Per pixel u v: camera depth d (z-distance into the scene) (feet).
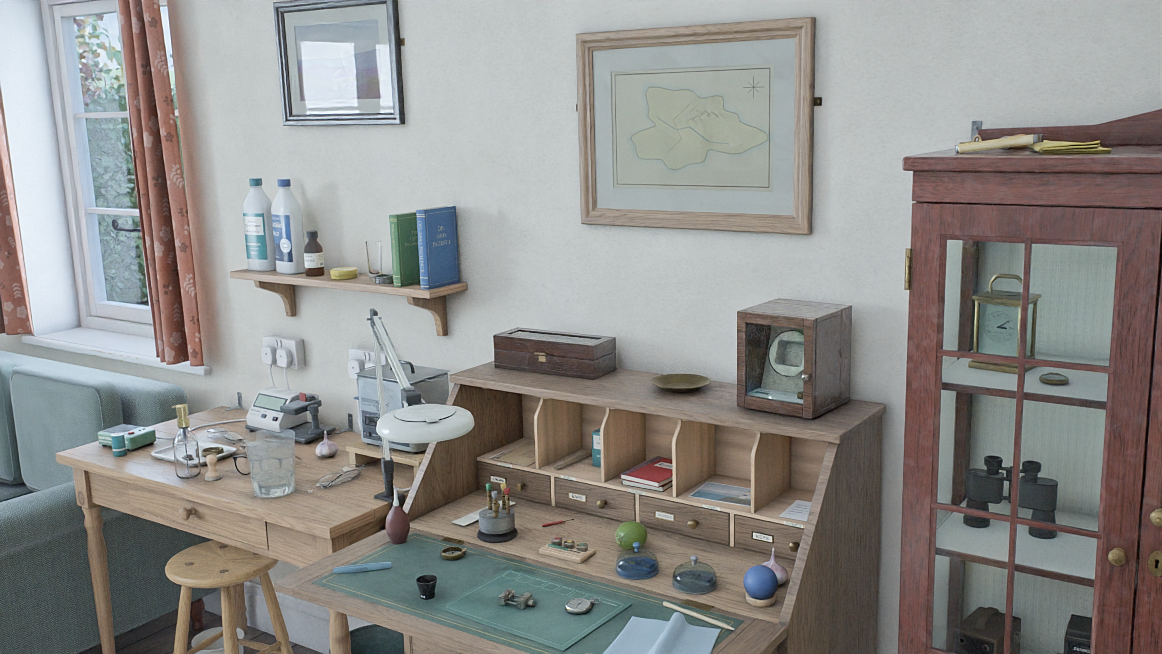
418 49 9.342
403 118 9.555
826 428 6.937
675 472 7.782
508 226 9.137
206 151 11.171
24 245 13.476
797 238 7.695
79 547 10.642
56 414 11.504
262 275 10.271
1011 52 6.692
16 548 10.086
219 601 12.356
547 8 8.529
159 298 11.415
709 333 8.233
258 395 10.701
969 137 6.918
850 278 7.528
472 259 9.425
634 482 8.042
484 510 7.954
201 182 11.306
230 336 11.497
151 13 10.760
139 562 11.194
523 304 9.196
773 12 7.498
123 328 13.639
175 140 11.008
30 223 13.512
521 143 8.906
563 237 8.837
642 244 8.426
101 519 10.357
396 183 9.767
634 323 8.599
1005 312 6.331
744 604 6.750
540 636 6.406
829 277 7.613
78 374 11.622
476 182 9.246
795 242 7.709
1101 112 6.474
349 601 6.960
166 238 11.326
